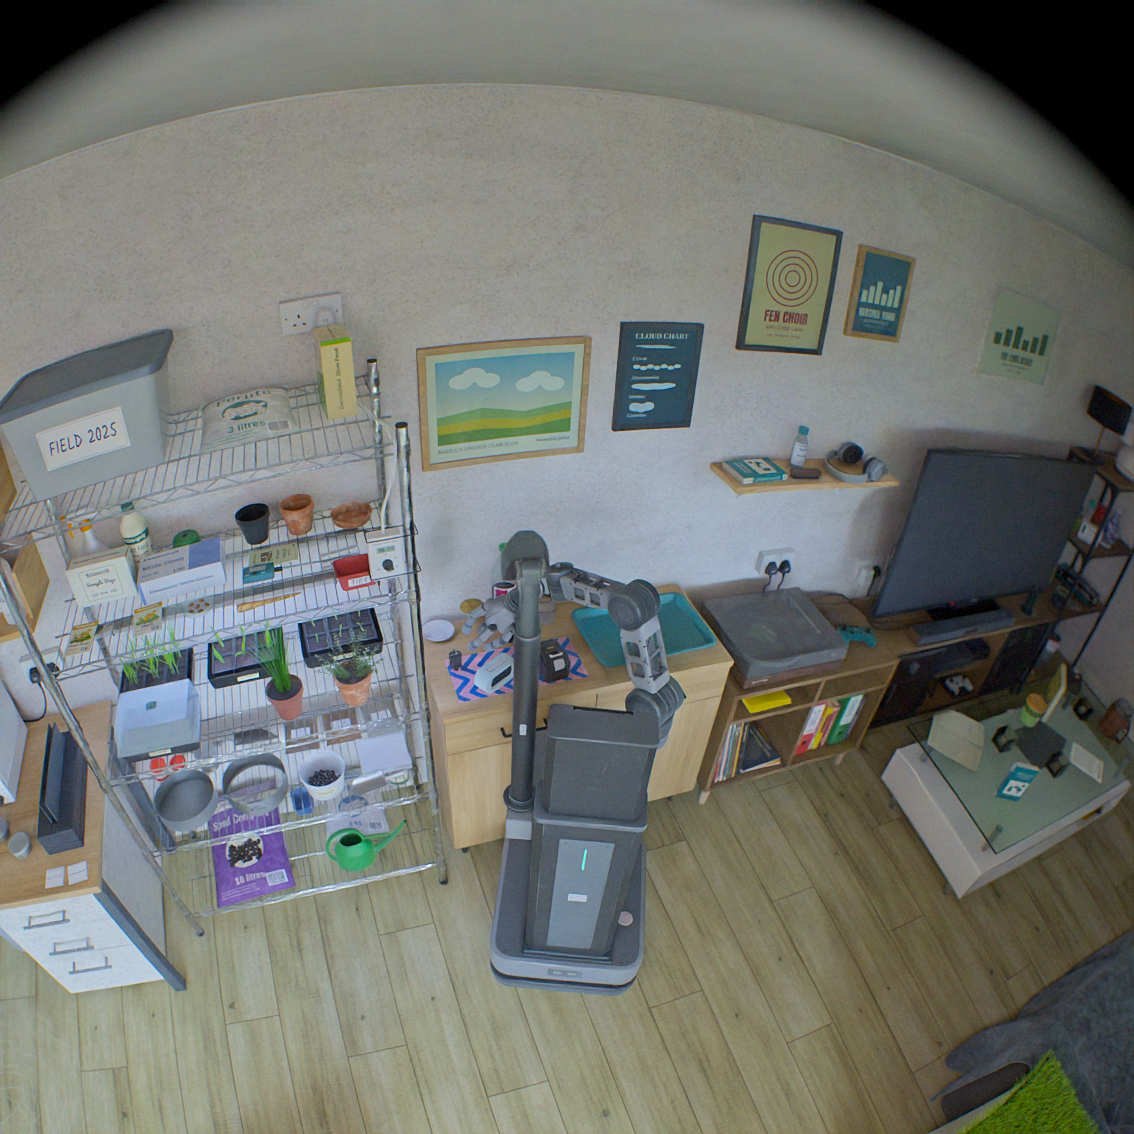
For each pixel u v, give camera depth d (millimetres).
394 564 1535
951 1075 2008
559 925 1966
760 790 2850
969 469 2156
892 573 2450
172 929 2375
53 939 1879
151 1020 2135
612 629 2296
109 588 1586
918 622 2704
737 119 1304
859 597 2782
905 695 2874
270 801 2077
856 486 2164
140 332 1364
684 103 1255
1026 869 2561
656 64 651
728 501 2295
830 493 2384
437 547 2118
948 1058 2007
